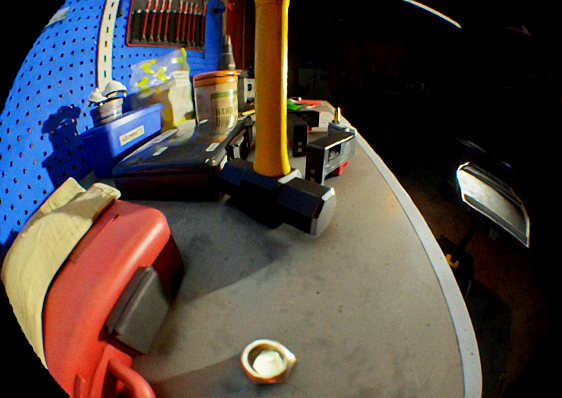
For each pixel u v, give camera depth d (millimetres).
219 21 871
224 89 461
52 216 71
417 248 176
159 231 124
